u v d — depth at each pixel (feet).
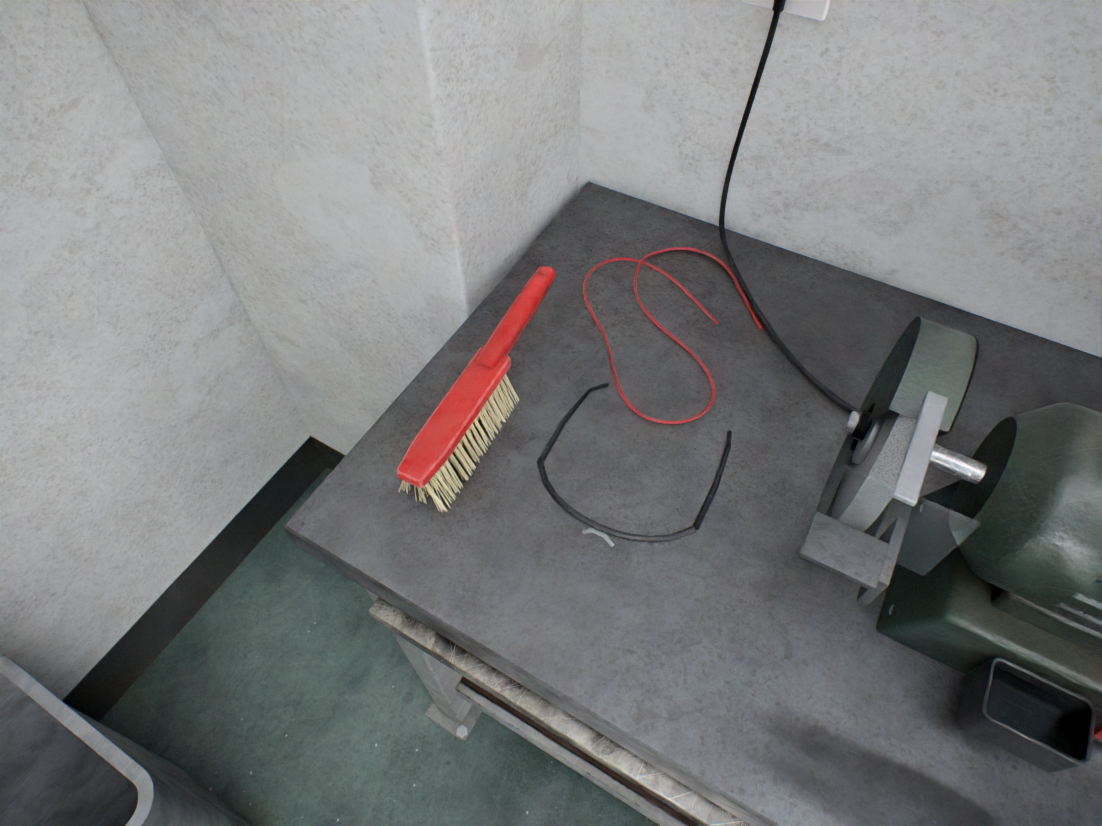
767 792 1.657
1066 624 1.574
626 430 2.276
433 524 2.083
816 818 1.624
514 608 1.929
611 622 1.902
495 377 2.166
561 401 2.349
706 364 2.437
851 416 1.669
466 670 2.007
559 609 1.926
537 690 1.887
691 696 1.787
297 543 2.156
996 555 1.469
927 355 1.442
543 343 2.503
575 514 1.929
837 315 2.567
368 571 1.998
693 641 1.869
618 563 2.003
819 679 1.808
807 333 2.517
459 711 3.997
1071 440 1.398
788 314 2.573
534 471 2.188
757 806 1.640
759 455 2.213
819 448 2.226
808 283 2.668
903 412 1.401
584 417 2.309
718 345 2.488
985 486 1.529
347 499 2.137
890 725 1.741
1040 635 1.625
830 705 1.770
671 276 2.699
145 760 3.198
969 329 2.519
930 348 1.453
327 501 2.134
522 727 3.571
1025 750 1.584
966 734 1.727
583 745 1.887
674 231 2.855
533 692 1.969
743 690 1.794
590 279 2.694
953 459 1.596
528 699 1.958
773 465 2.191
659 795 1.826
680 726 1.745
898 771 1.680
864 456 1.624
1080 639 1.585
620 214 2.923
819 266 2.723
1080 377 2.384
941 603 1.699
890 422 1.492
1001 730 1.575
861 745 1.715
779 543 2.034
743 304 2.606
